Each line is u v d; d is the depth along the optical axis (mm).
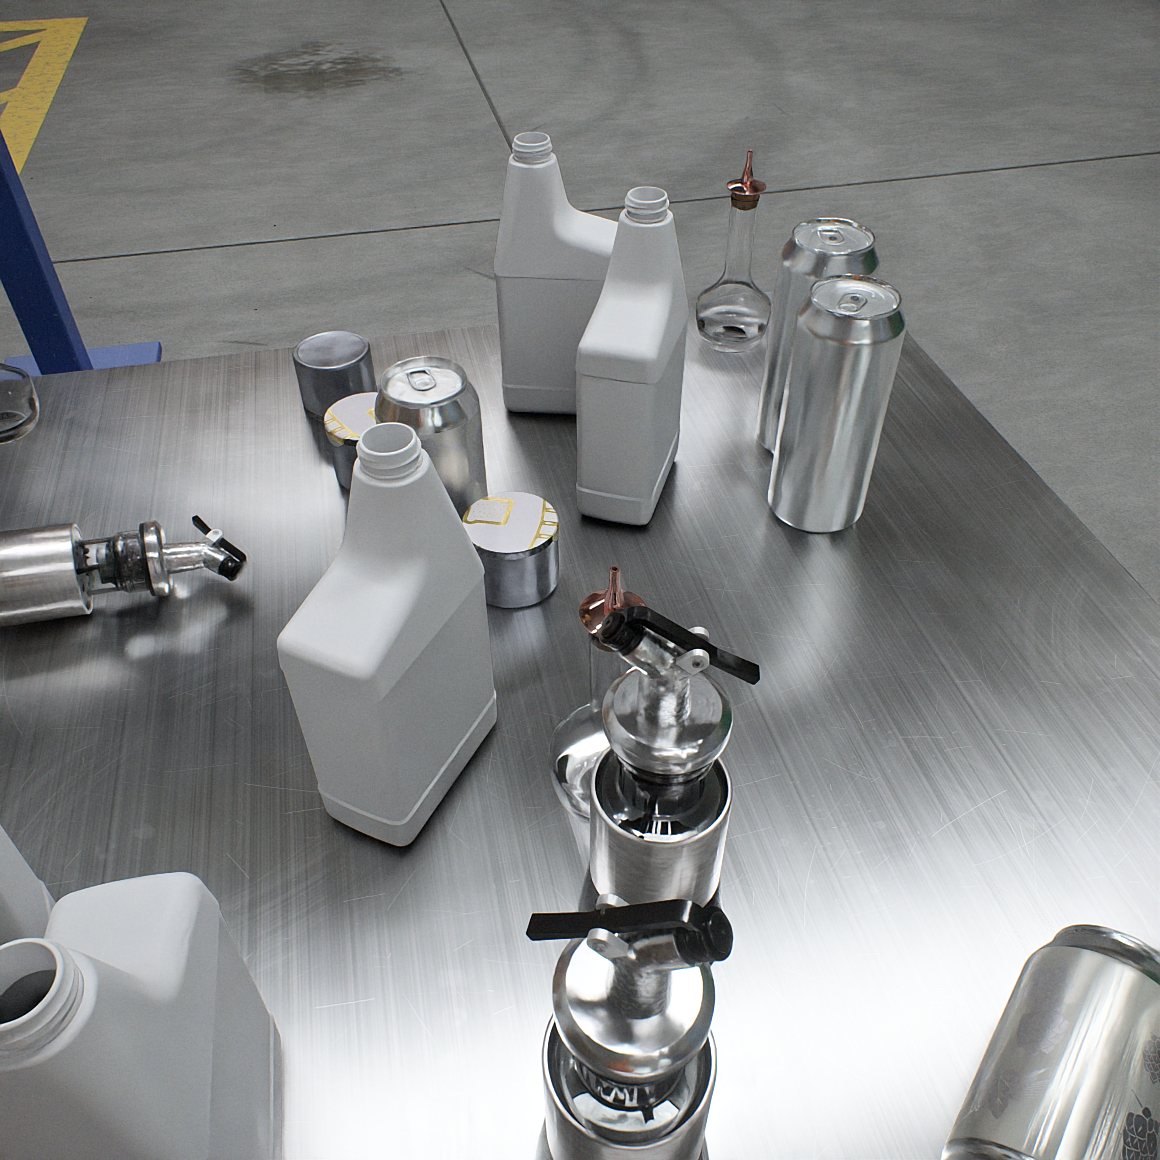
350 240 1344
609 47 1962
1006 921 494
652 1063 285
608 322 629
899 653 623
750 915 496
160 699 597
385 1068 444
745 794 547
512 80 1820
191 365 869
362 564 453
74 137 1616
